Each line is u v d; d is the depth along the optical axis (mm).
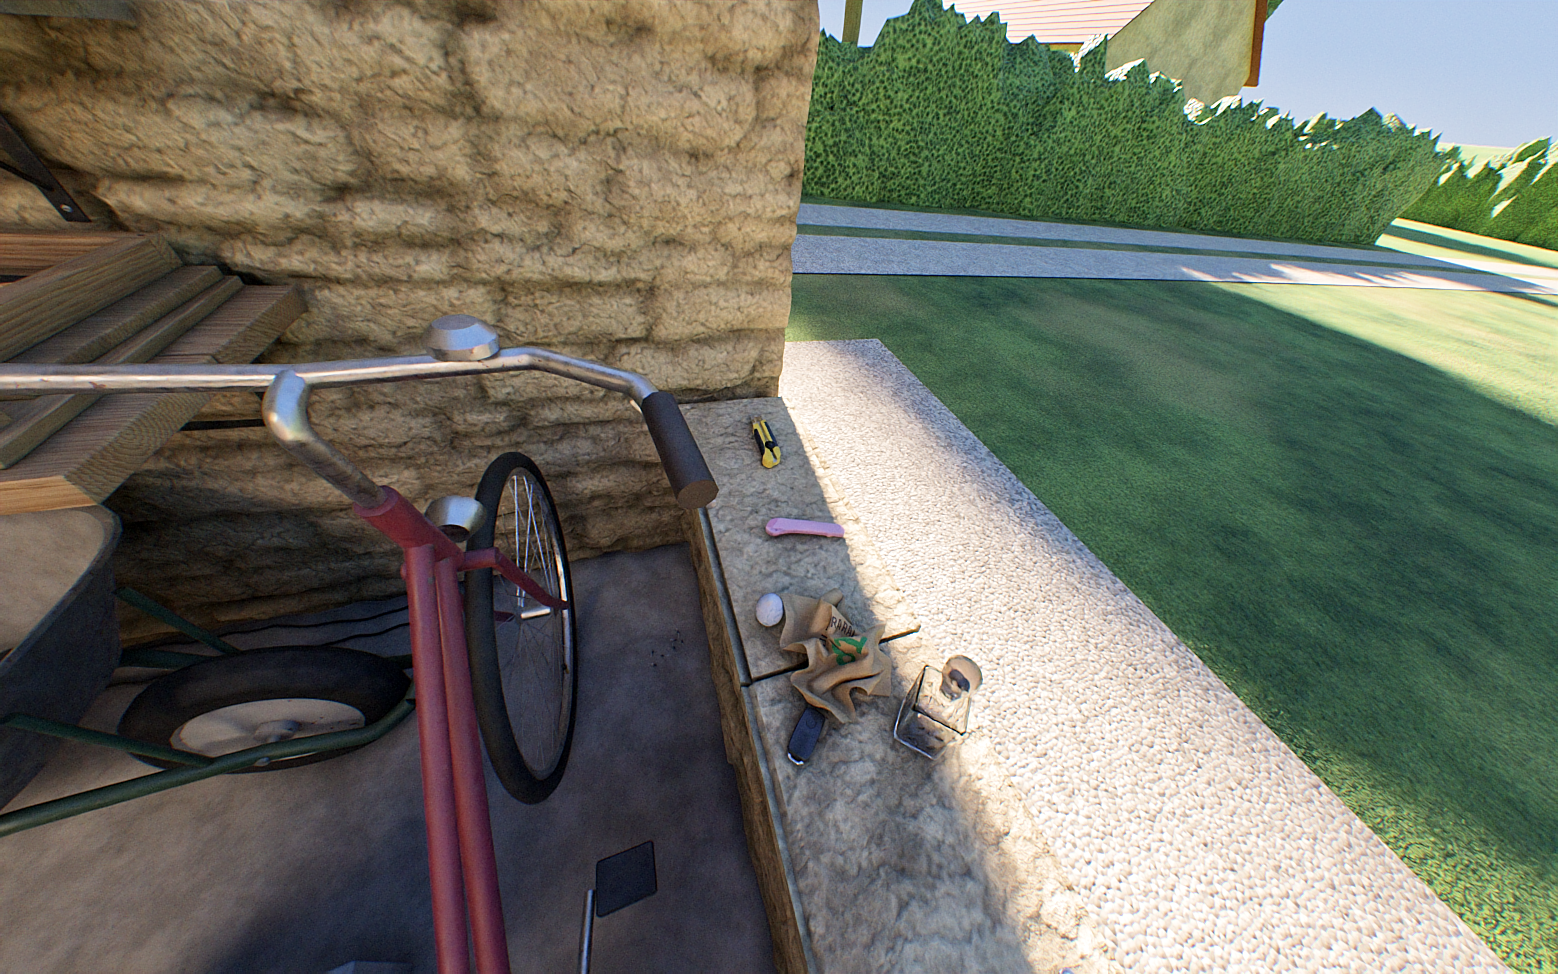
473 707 549
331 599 1191
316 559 1103
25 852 821
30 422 431
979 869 519
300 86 623
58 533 763
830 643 663
